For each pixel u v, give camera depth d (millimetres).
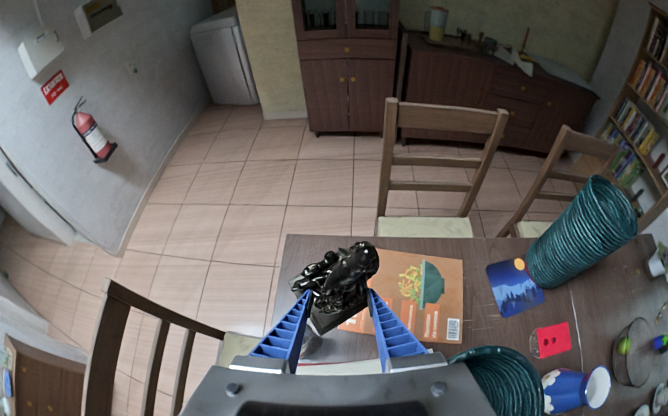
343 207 1622
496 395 244
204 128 2254
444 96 1463
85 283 1318
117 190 1405
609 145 613
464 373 87
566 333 432
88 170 1112
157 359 486
